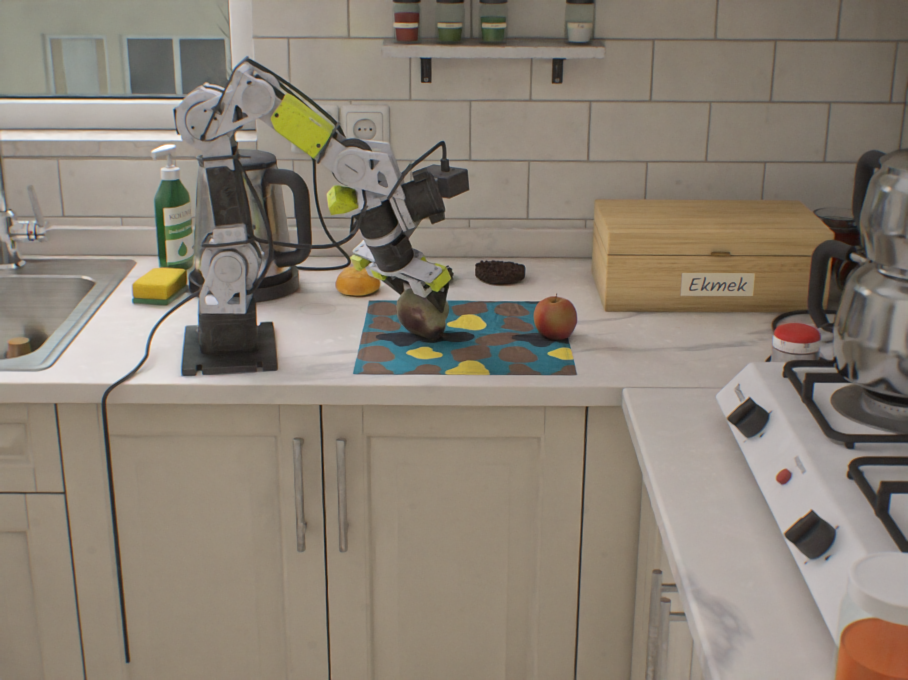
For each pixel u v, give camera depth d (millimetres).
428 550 1828
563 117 2199
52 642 1882
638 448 1539
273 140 2215
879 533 1165
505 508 1805
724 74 2173
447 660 1890
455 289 2087
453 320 1940
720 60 2165
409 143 2216
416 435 1769
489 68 2172
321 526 1815
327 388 1701
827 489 1249
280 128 1680
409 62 2171
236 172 1719
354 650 1883
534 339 1862
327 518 1811
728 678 1083
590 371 1747
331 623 1868
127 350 1817
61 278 2144
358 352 1810
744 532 1323
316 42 2159
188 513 1811
